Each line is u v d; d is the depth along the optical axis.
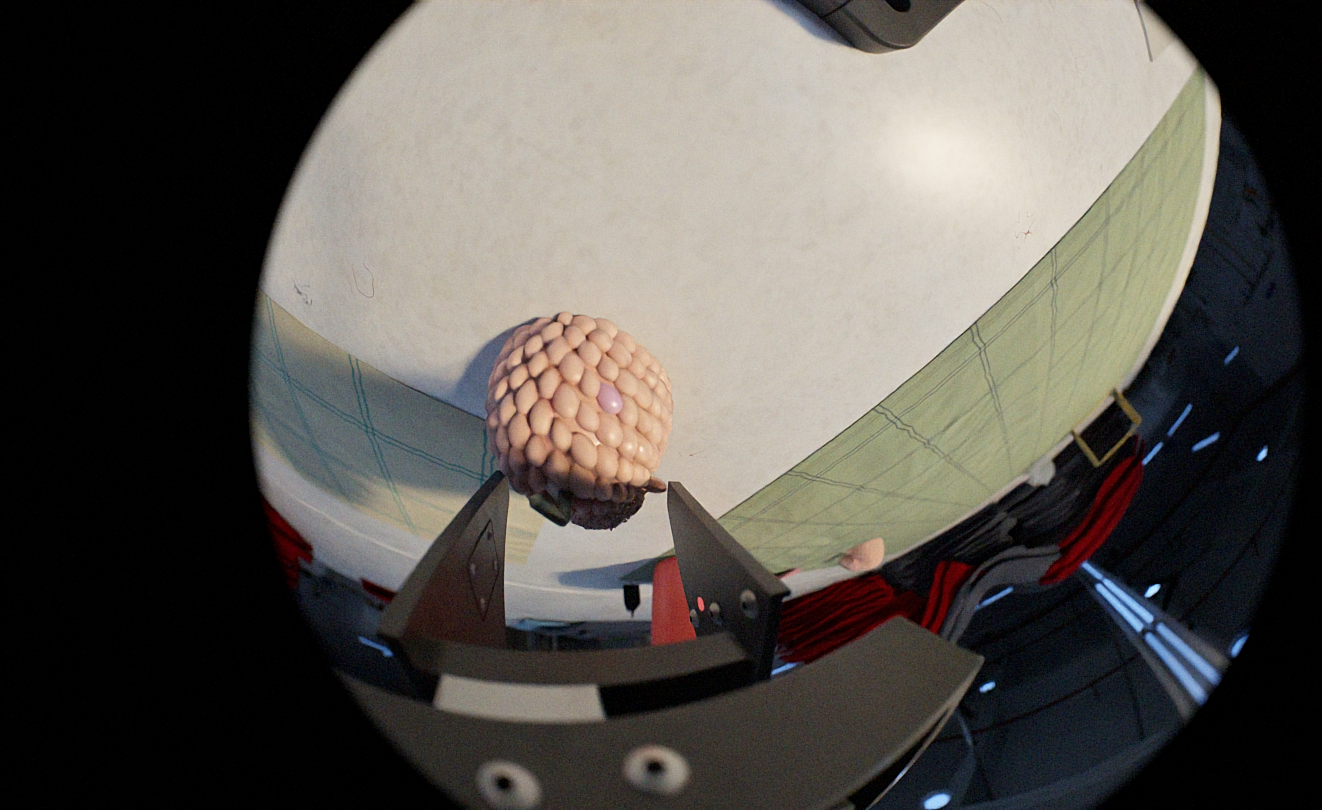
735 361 0.107
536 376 0.061
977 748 1.590
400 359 0.054
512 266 0.058
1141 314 0.235
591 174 0.052
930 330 0.125
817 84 0.050
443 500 0.108
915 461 0.236
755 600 0.051
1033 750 1.180
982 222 0.090
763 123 0.056
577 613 0.463
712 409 0.121
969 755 1.526
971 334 0.135
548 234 0.058
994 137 0.065
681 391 0.109
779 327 0.102
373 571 0.174
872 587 0.943
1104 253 0.119
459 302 0.057
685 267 0.078
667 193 0.062
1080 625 3.512
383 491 0.083
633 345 0.082
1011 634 4.649
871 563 0.434
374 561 0.146
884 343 0.122
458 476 0.100
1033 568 0.680
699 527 0.077
